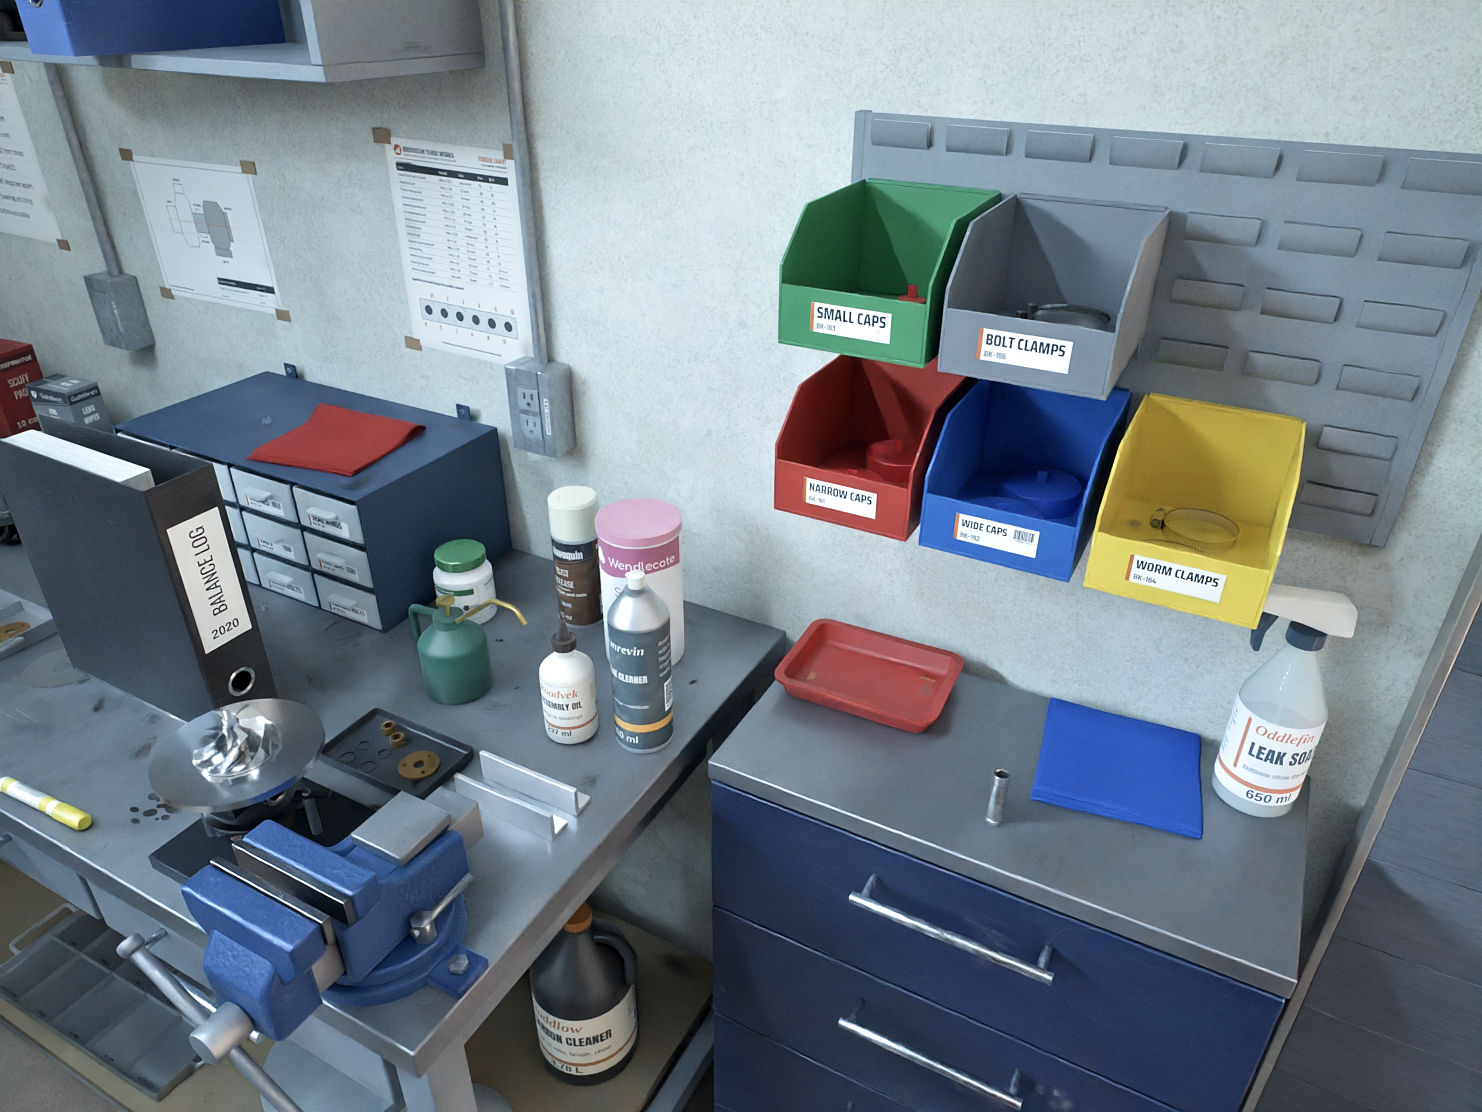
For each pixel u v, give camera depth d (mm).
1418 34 777
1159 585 846
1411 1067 1115
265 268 1525
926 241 1001
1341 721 1046
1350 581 980
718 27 1034
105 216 1658
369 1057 944
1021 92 926
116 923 1128
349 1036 858
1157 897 931
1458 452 888
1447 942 1029
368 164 1339
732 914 1194
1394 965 1069
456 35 1133
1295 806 1034
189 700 1130
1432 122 796
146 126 1513
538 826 1010
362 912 778
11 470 1093
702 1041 1602
